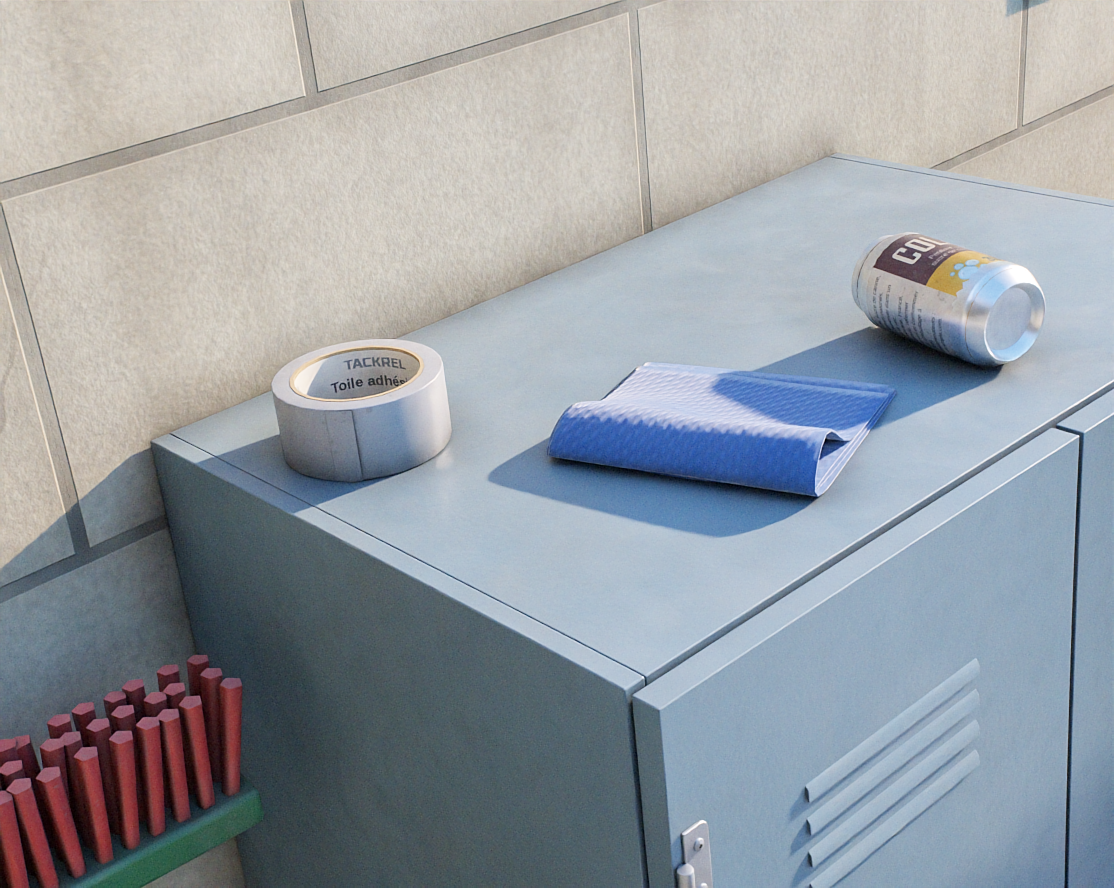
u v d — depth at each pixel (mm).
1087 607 1019
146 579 1093
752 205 1363
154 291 1040
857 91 1468
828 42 1422
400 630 907
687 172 1345
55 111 966
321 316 1132
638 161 1303
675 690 768
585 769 817
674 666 788
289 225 1095
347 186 1118
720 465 924
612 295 1213
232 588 1052
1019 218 1272
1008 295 1016
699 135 1343
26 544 1027
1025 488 930
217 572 1060
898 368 1052
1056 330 1081
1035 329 1032
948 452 945
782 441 915
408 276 1175
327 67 1083
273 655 1043
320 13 1069
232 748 993
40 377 1003
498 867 921
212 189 1049
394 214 1152
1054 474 948
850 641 850
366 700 969
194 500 1046
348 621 950
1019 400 995
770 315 1150
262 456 1026
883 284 1062
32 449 1012
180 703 968
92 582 1066
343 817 1052
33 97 955
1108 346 1051
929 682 915
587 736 805
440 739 918
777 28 1373
